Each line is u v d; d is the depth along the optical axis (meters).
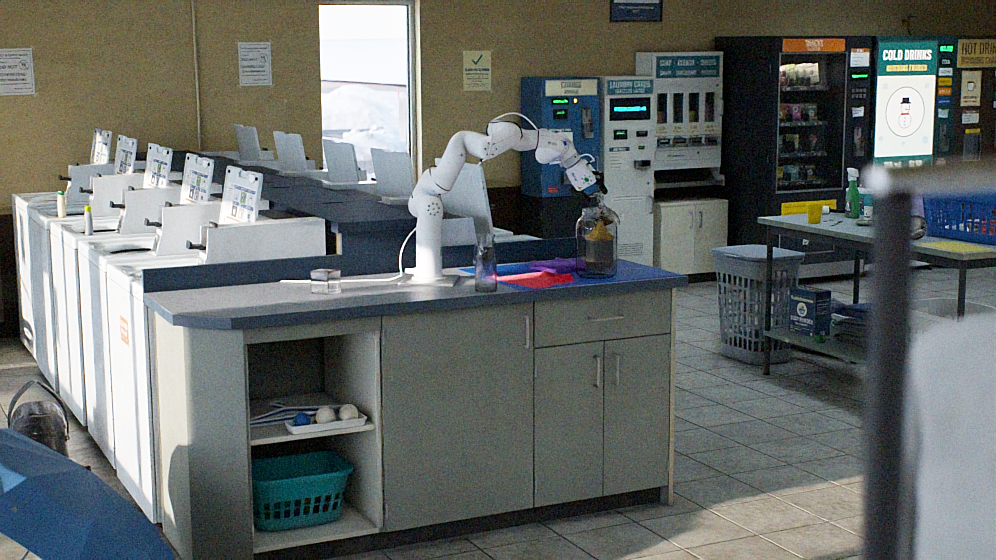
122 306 5.370
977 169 1.054
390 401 4.848
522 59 9.929
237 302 4.790
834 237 6.958
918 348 1.334
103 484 4.353
